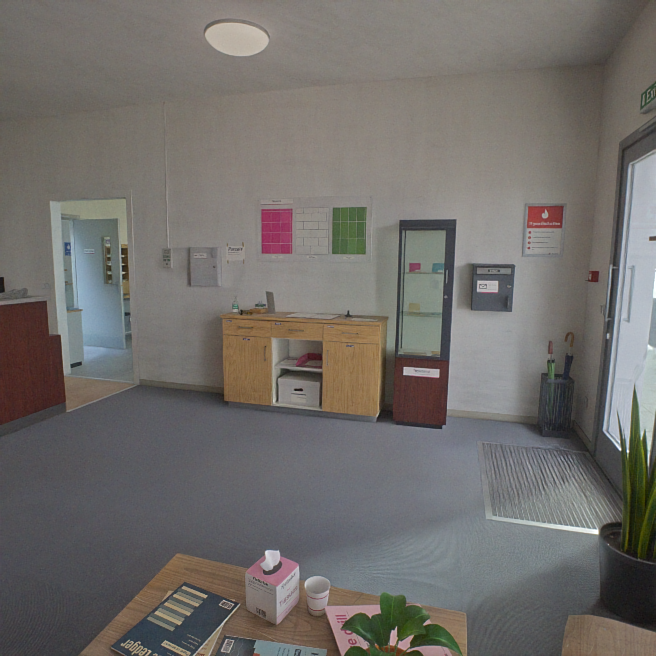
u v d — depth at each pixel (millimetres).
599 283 3469
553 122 3685
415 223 3697
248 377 4244
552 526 2441
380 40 3268
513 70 3713
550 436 3728
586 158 3654
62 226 8696
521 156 3786
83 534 2316
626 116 3012
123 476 2961
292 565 1301
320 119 4203
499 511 2591
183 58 3592
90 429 3768
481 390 4132
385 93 4015
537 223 3816
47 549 2182
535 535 2364
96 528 2373
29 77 3932
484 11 2842
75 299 7355
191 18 2978
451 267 3652
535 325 3933
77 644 1634
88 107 4760
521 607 1855
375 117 4067
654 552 1756
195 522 2456
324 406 4075
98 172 4938
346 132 4155
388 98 4014
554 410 3981
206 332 4828
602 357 3266
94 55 3520
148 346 5054
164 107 4606
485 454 3376
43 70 3788
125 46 3374
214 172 4562
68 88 4211
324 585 1307
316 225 4321
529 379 4005
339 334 3947
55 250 5269
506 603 1879
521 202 3834
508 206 3866
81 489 2777
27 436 3584
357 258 4264
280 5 2821
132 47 3392
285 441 3598
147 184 4789
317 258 4370
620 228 3064
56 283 5309
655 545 1751
